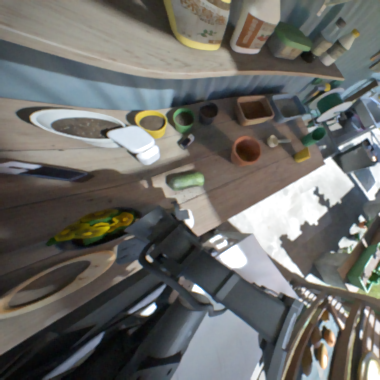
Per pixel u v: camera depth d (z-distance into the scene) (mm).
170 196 528
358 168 2356
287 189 1853
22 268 377
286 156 937
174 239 239
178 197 546
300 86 1180
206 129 700
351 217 2359
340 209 2267
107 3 263
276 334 217
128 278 885
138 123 485
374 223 1924
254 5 305
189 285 298
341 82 1344
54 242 326
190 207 564
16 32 208
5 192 393
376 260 1517
